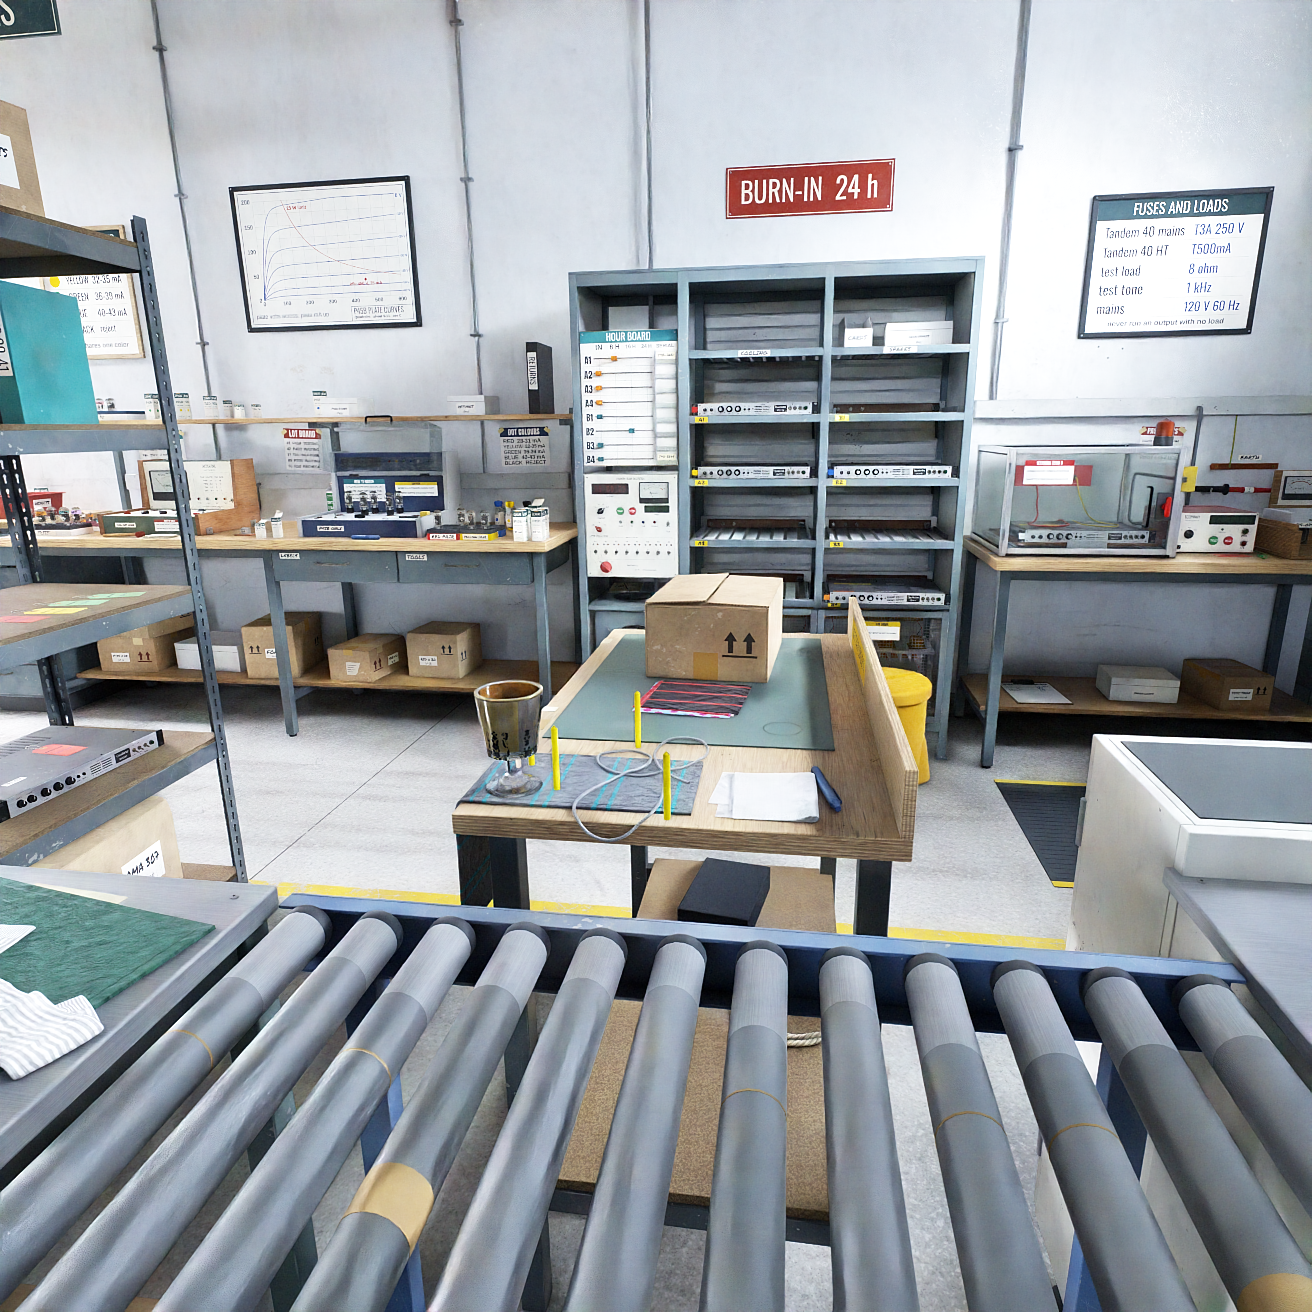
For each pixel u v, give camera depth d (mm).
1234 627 3767
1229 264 3404
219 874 2452
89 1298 475
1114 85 3317
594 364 3301
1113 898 1066
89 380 2066
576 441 3373
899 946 786
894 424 3736
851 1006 694
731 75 3504
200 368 4174
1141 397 3544
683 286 3164
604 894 2510
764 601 1624
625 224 3713
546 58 3591
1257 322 3452
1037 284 3535
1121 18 3258
